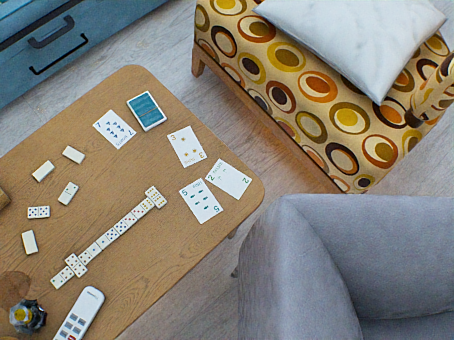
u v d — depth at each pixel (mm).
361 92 1123
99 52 1608
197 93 1575
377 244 686
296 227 669
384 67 1039
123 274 917
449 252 695
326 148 1161
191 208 981
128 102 1056
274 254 675
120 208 968
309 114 1135
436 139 1591
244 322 865
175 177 1005
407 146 1103
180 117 1062
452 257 698
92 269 915
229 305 1317
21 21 1187
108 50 1614
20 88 1414
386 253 689
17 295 879
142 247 941
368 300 742
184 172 1011
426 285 712
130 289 907
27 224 937
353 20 1060
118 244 939
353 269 704
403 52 1066
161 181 999
